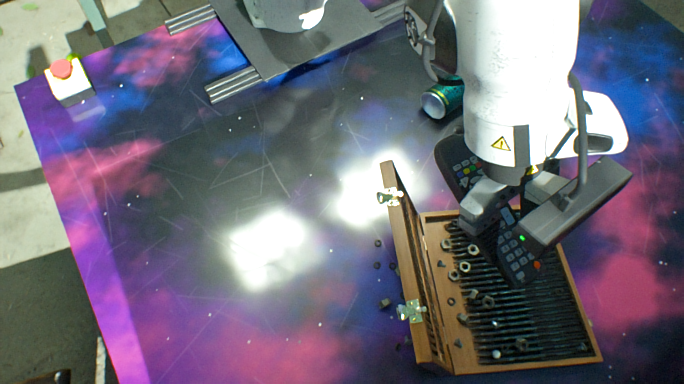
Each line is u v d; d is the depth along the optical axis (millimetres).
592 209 440
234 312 811
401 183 750
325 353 779
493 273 831
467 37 408
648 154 962
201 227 888
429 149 969
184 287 833
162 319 806
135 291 829
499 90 409
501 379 759
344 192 922
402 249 632
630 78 1058
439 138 982
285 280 838
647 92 1039
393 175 683
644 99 1030
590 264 850
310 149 970
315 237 877
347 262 854
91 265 853
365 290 829
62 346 1494
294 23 1064
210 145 976
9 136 1881
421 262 741
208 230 885
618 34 1123
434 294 798
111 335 794
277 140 981
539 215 437
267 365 770
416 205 908
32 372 1459
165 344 786
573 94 461
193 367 769
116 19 2195
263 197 917
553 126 423
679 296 822
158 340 789
